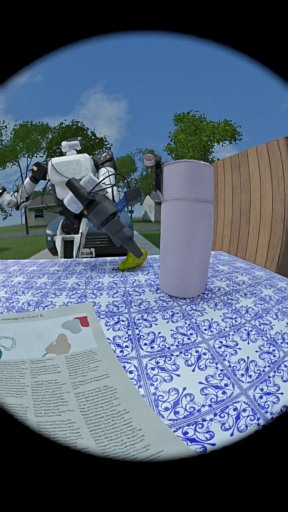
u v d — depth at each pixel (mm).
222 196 1607
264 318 155
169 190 219
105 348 133
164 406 65
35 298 210
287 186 713
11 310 156
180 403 66
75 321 173
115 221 358
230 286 275
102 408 59
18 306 173
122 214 3139
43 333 135
